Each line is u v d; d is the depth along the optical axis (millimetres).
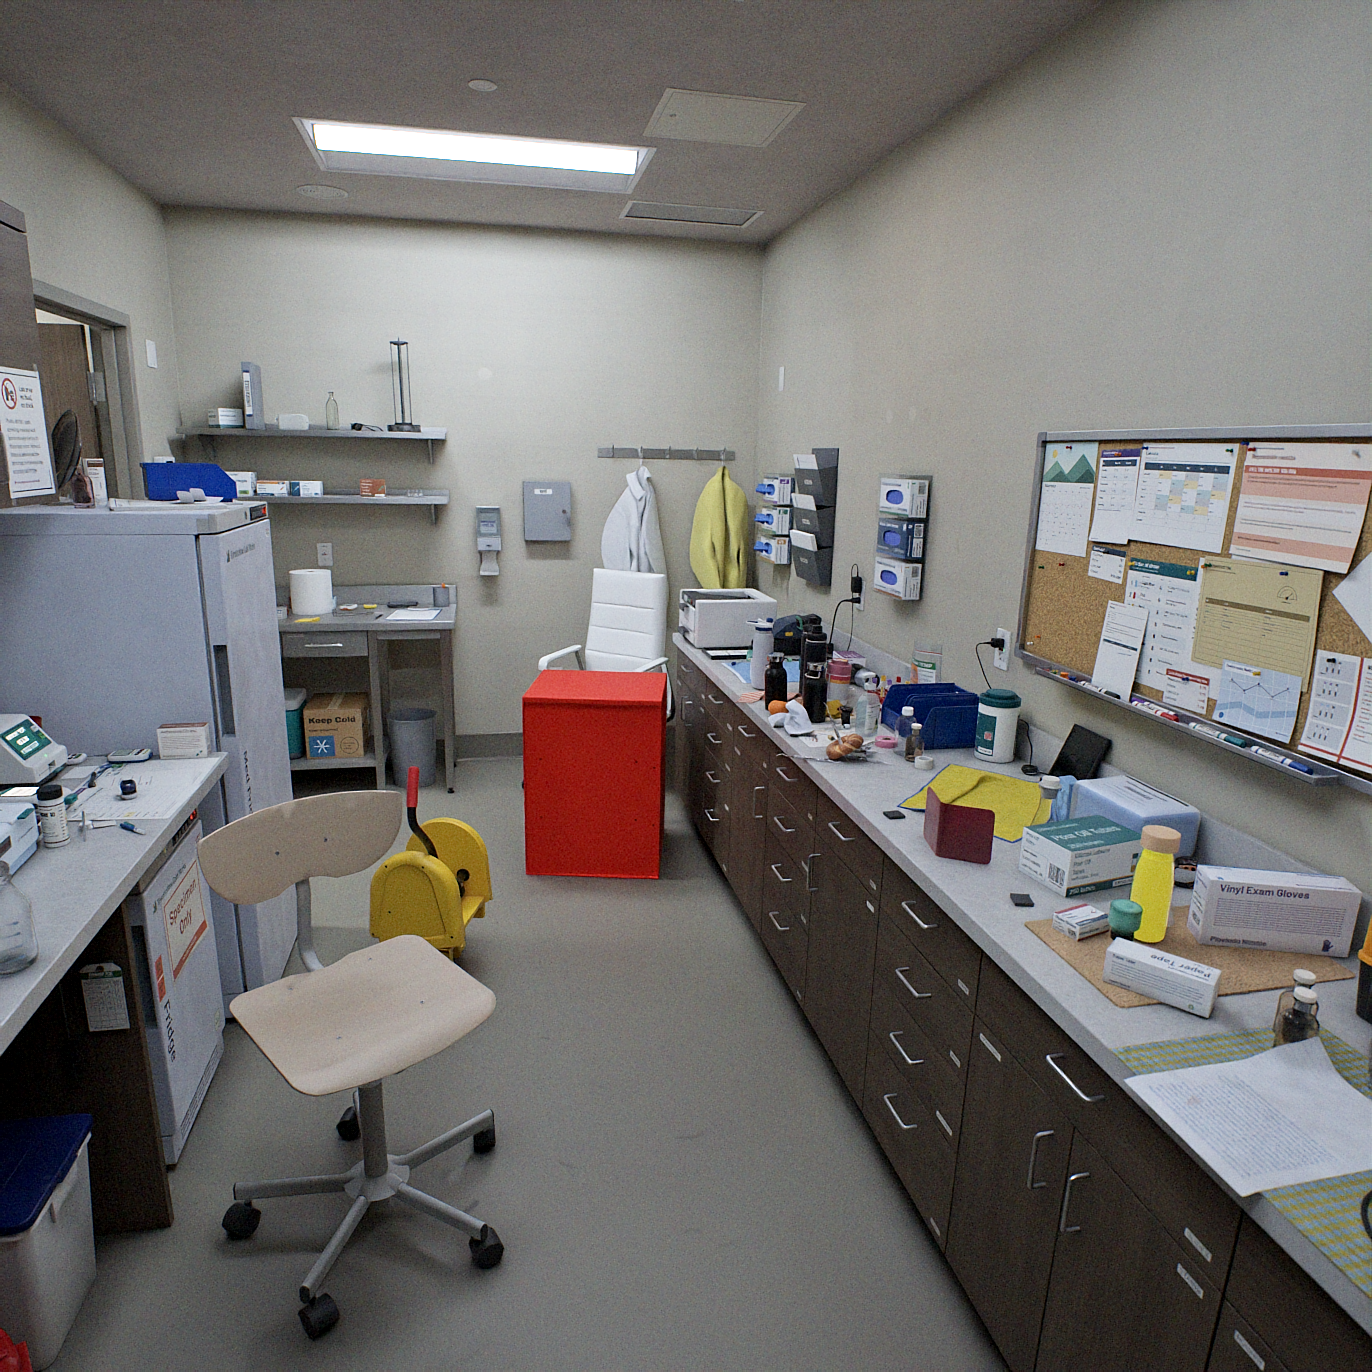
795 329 4345
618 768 3620
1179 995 1384
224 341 4347
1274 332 1716
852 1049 2309
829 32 2361
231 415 4244
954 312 2887
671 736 5309
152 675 2427
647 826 3676
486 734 5076
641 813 3663
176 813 2049
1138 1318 1277
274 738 2928
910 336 3188
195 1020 2285
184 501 2531
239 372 4393
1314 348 1633
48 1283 1646
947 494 2971
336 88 2795
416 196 3997
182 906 2219
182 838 2270
